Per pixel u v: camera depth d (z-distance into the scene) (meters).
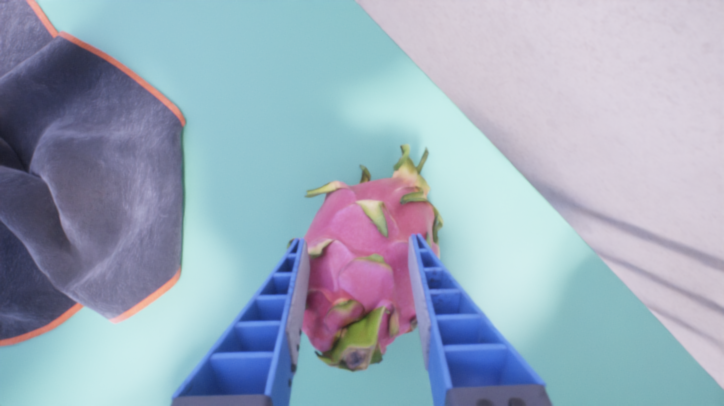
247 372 0.126
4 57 0.252
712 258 0.425
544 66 0.404
